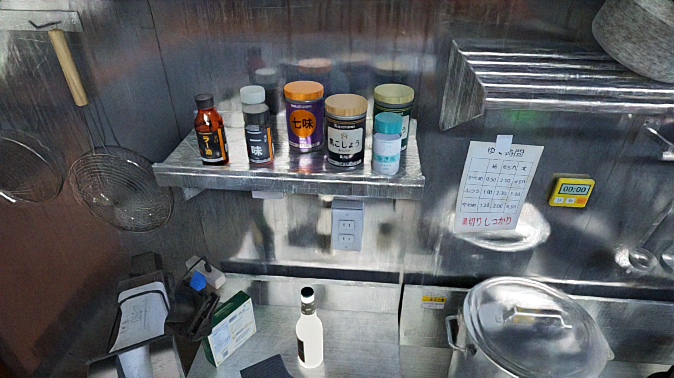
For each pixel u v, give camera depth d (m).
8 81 0.823
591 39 0.690
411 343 1.143
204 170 0.666
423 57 0.729
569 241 0.935
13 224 1.052
